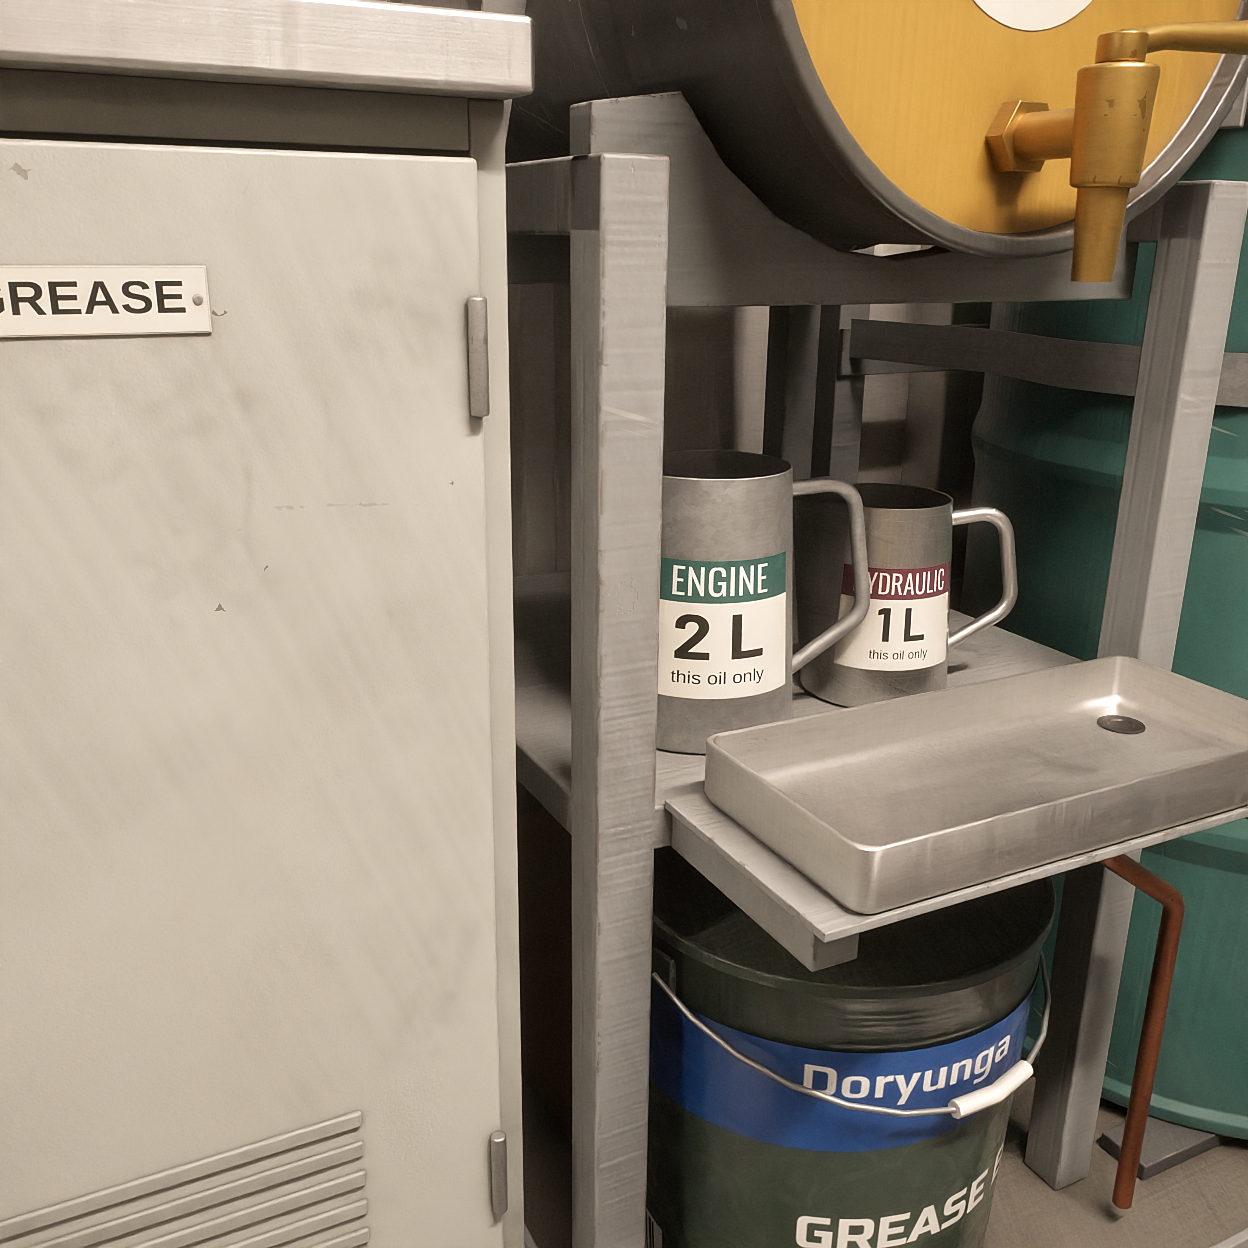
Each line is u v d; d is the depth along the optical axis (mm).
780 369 1262
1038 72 673
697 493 758
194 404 566
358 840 671
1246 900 1038
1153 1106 1120
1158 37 607
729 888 685
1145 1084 968
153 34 506
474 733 685
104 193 525
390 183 578
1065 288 848
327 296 580
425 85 563
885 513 844
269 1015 677
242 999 667
